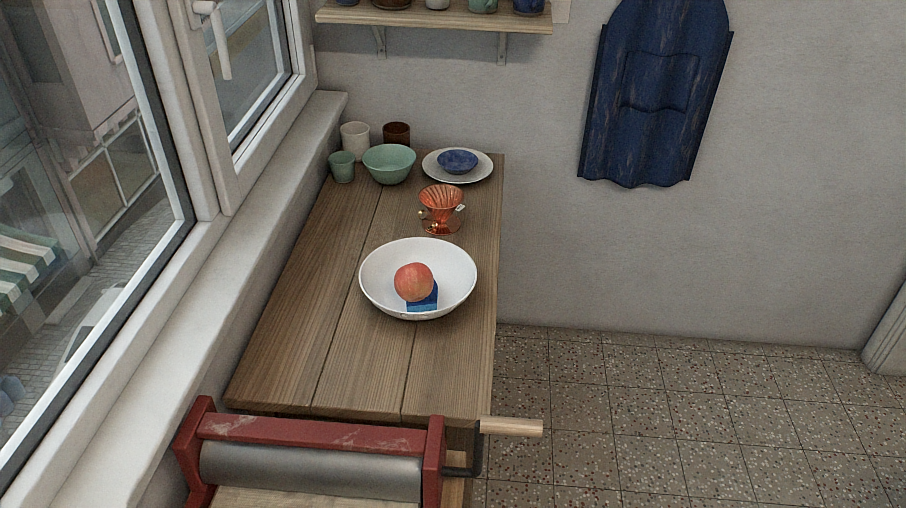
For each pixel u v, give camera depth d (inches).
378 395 45.97
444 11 61.42
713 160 74.67
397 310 49.01
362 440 37.12
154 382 38.00
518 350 90.11
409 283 49.46
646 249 83.66
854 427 81.03
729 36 63.95
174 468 39.91
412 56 69.67
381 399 45.69
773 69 67.35
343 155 68.89
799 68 67.06
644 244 83.18
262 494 40.05
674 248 83.19
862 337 90.37
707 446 78.21
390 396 45.93
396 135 69.78
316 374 47.38
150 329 39.94
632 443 78.28
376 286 53.88
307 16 66.85
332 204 65.26
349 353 49.12
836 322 88.99
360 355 48.98
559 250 84.94
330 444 36.94
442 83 71.36
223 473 37.89
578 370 87.43
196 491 39.28
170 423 35.88
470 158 71.38
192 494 39.30
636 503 71.96
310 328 51.14
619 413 81.83
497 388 84.57
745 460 76.78
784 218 78.92
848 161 73.35
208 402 38.98
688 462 76.36
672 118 69.73
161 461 38.20
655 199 78.70
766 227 79.97
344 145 71.03
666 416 81.64
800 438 79.48
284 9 61.10
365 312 52.77
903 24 63.46
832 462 76.86
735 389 85.47
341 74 71.67
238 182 50.01
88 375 35.80
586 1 64.54
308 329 51.05
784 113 70.32
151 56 39.64
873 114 69.57
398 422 48.47
